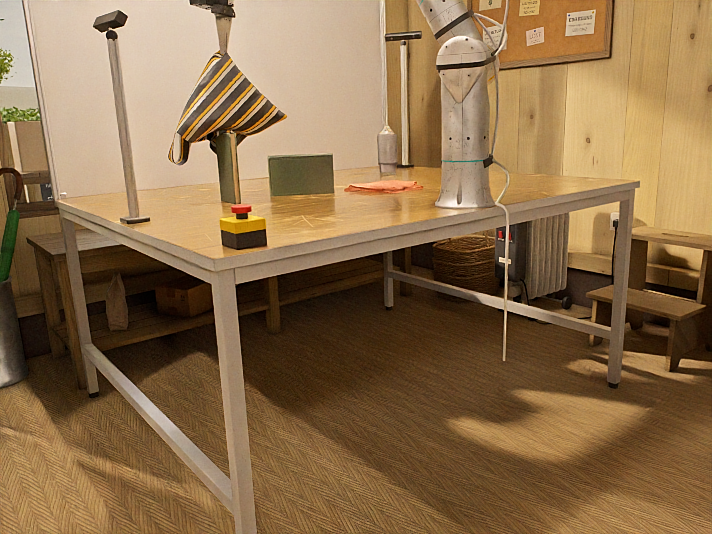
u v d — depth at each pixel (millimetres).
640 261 2637
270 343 2724
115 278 2471
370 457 1784
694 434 1842
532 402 2082
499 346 2590
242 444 1200
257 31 2448
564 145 3026
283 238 1244
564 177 2160
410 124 3864
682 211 2630
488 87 3329
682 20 2495
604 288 2567
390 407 2085
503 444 1827
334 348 2637
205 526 1507
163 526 1512
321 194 1937
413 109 3819
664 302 2356
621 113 2767
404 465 1737
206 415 2077
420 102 3759
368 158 2918
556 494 1580
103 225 1629
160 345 2750
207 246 1192
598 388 2168
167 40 2232
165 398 2217
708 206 2543
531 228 2809
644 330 2711
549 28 2961
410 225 1371
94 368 2227
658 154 2668
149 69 2209
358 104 2826
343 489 1635
